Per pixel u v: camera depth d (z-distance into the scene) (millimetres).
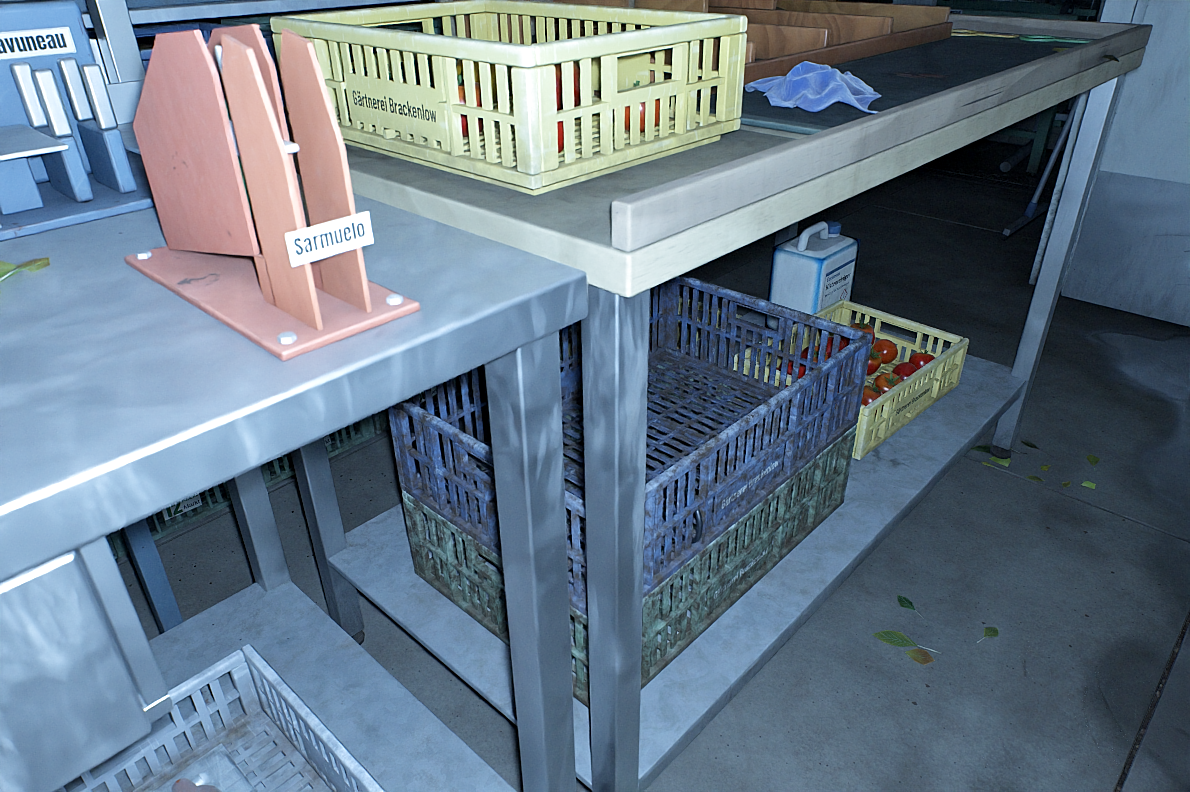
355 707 1046
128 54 873
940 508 1723
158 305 501
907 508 1420
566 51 647
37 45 680
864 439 1471
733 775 1190
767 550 1224
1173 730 1246
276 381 415
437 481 1079
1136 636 1410
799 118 913
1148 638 1406
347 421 439
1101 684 1323
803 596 1208
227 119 437
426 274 540
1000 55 1312
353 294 476
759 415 1032
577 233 608
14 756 377
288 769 970
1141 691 1310
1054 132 4327
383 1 1166
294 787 935
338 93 832
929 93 1034
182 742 1004
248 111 411
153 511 376
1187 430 1971
